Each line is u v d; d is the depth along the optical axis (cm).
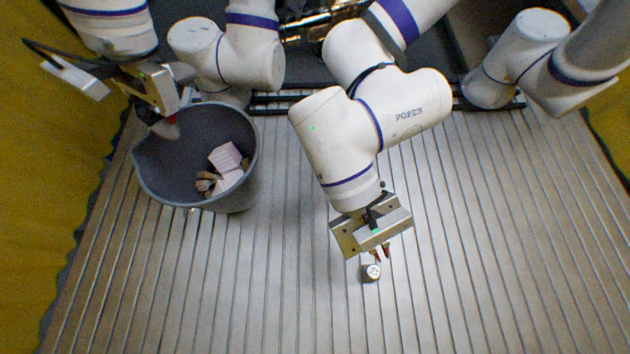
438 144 89.0
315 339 65.3
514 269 71.8
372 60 37.8
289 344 63.9
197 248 74.3
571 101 65.9
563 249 73.2
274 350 63.4
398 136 36.3
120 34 31.6
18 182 62.3
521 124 92.3
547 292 68.4
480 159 86.2
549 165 85.0
